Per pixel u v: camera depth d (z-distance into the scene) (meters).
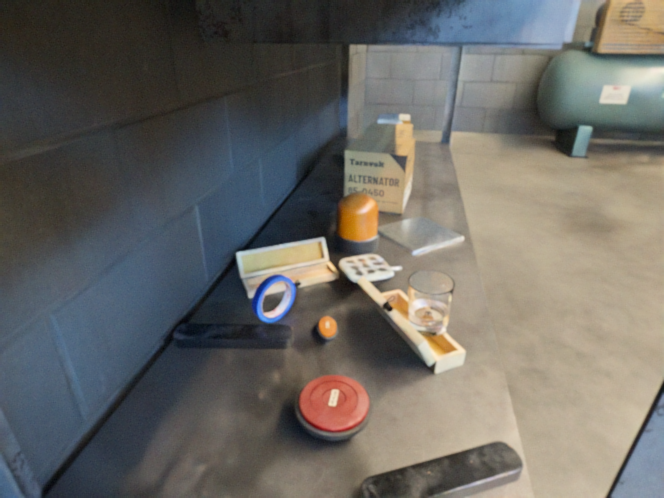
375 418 0.646
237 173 1.102
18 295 0.496
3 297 0.477
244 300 0.927
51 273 0.540
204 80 0.877
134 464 0.573
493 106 3.427
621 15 2.529
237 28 0.675
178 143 0.805
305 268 1.027
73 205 0.565
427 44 0.639
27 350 0.516
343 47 2.211
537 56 3.215
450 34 0.624
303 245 1.065
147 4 0.675
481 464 0.555
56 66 0.517
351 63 2.748
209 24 0.681
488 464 0.555
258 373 0.729
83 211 0.584
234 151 1.061
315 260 1.045
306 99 1.704
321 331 0.802
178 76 0.783
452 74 2.172
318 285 0.986
